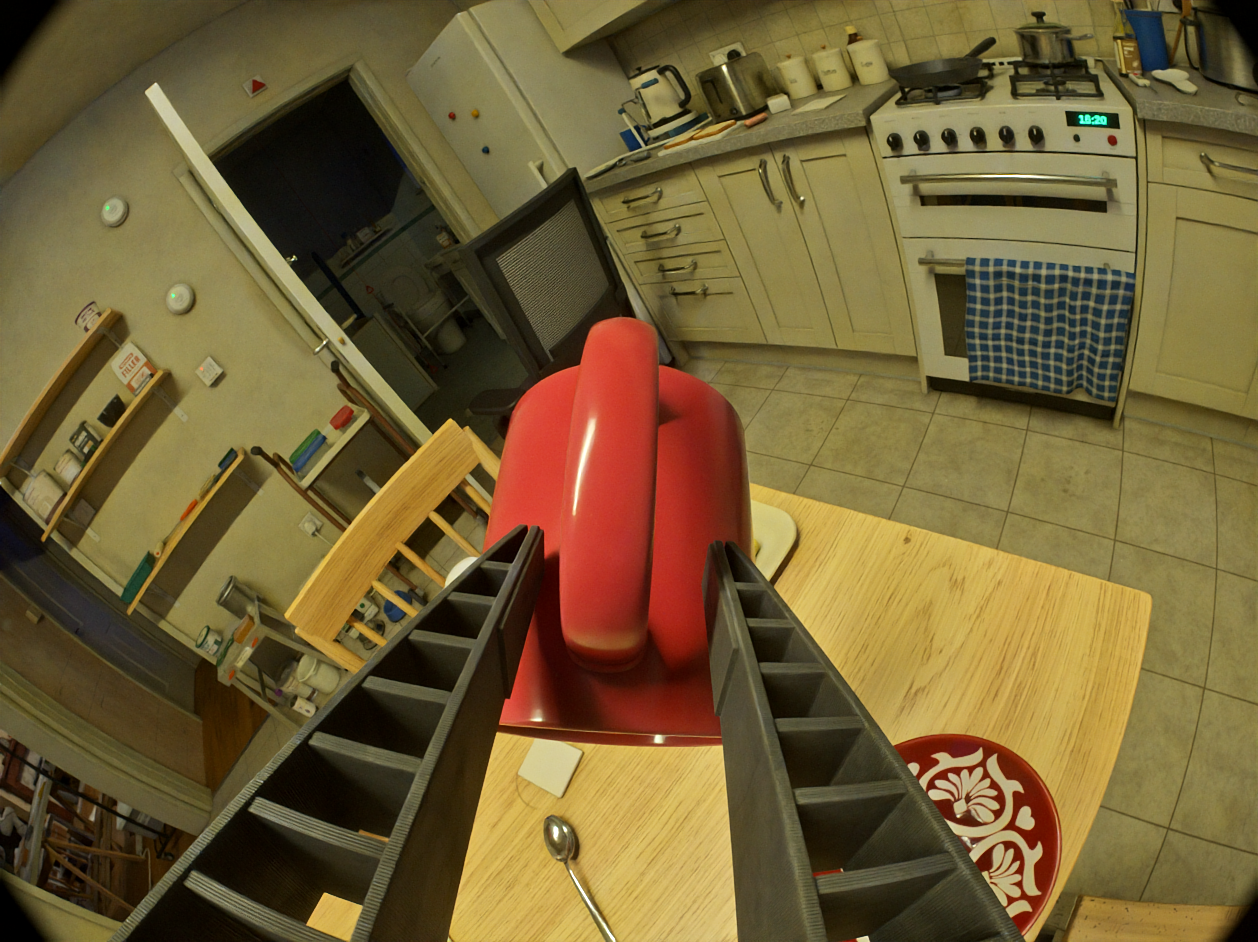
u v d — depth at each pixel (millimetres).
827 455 1480
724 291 1675
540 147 1536
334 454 1589
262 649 1843
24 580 1486
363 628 646
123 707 1640
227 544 1685
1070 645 263
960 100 750
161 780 1457
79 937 435
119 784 1240
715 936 250
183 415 1468
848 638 366
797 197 1200
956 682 298
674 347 2136
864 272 1265
